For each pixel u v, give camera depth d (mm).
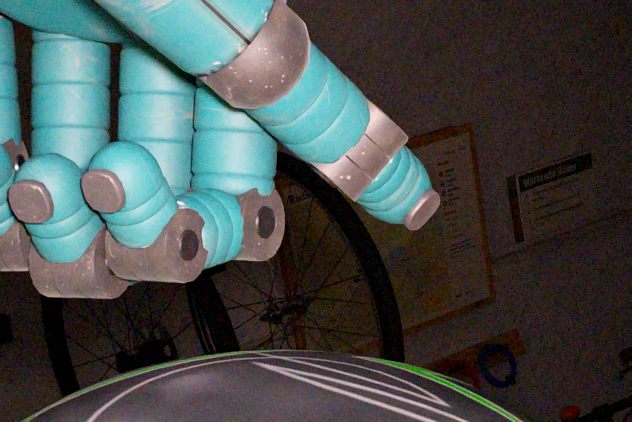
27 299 3847
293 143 345
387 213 370
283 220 361
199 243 338
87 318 3947
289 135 342
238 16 319
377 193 362
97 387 572
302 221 4223
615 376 5002
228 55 322
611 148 5037
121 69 368
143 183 324
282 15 328
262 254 355
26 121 3767
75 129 368
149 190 325
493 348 4626
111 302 3985
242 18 320
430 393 556
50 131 368
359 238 3495
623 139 5068
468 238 4574
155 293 4066
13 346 3839
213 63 323
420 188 369
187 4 314
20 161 373
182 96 365
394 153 356
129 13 316
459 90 4607
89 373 3958
